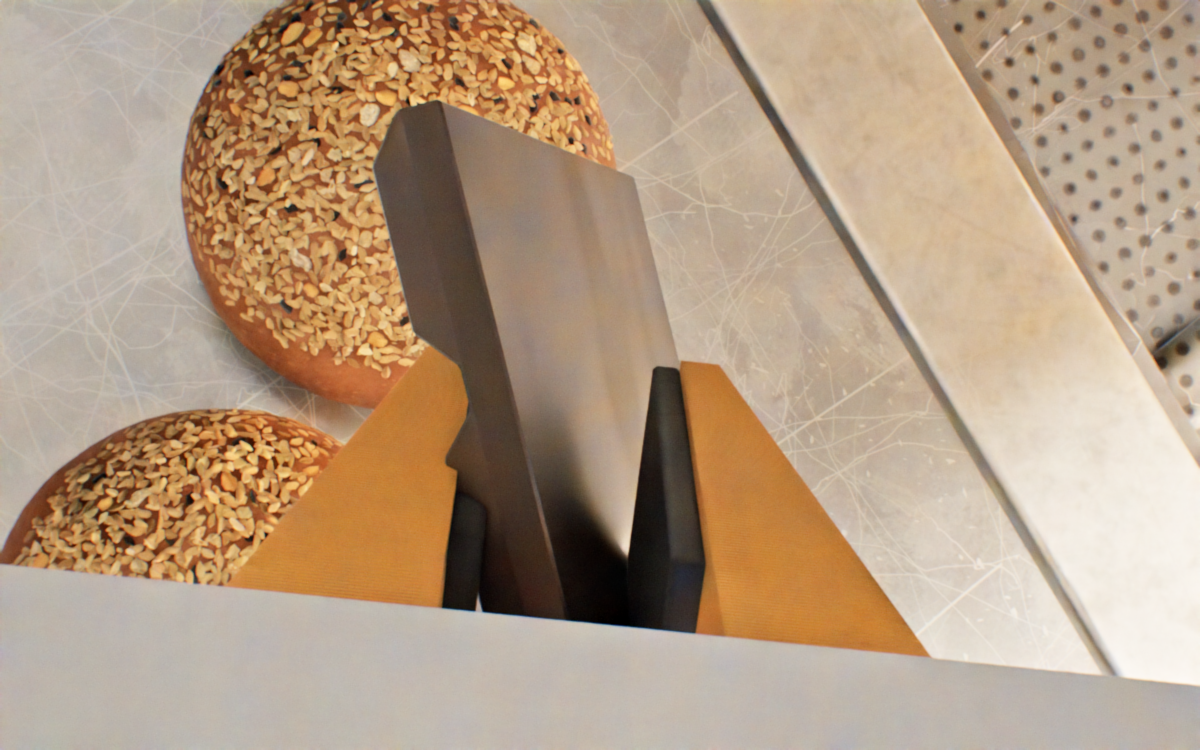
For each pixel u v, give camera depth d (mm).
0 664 66
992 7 592
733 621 104
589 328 159
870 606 108
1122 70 597
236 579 102
